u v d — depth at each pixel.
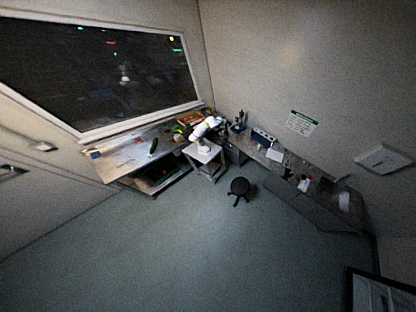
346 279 1.568
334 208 1.401
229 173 2.382
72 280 1.195
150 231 1.560
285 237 1.813
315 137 1.528
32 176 1.077
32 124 0.942
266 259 1.595
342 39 0.885
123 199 1.741
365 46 0.841
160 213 1.713
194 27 1.465
